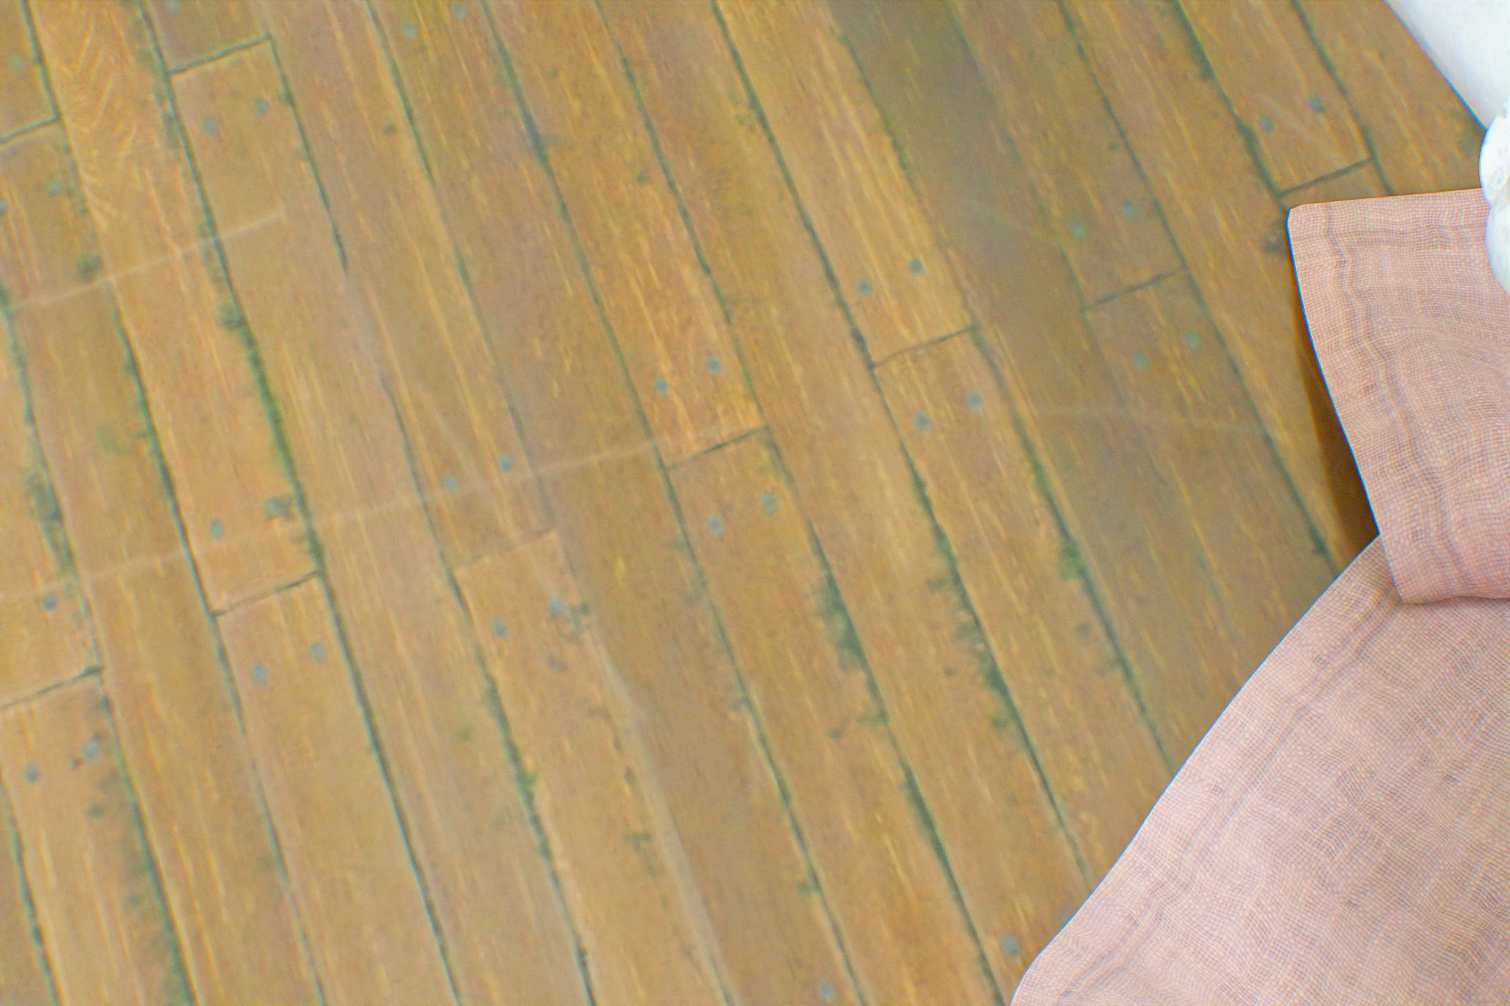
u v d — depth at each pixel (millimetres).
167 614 708
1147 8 777
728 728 692
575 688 697
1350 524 712
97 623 707
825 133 762
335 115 768
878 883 675
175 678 700
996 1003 663
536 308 742
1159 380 730
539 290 744
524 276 746
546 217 753
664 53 774
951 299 741
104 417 731
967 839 679
